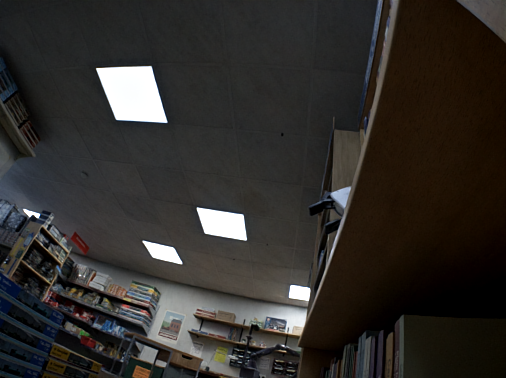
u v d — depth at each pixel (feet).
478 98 0.667
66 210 14.930
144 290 16.968
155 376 13.161
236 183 9.845
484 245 1.101
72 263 18.382
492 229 1.016
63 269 17.238
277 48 6.157
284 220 10.780
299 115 7.344
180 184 10.583
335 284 1.638
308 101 6.974
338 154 5.247
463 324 0.953
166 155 9.582
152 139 9.162
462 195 0.929
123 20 6.290
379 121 0.809
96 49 7.029
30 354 3.239
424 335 0.953
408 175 0.928
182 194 11.020
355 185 1.030
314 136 7.720
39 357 3.403
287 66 6.420
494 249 1.106
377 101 0.776
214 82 7.159
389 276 1.451
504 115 0.673
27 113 9.085
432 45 0.610
